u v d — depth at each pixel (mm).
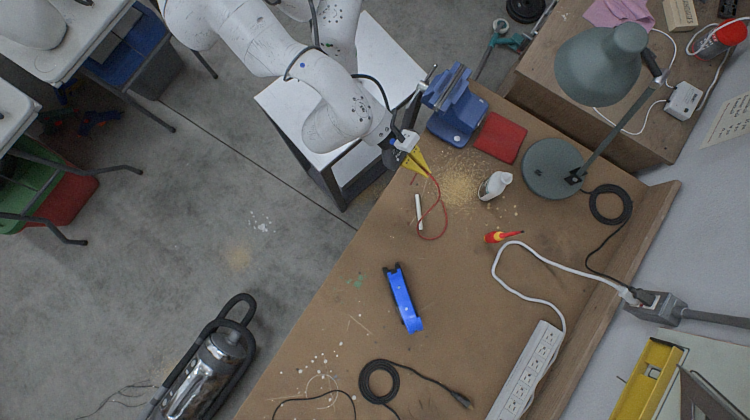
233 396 1742
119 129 1937
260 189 1901
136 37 1615
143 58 1675
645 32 557
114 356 1760
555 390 868
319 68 512
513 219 989
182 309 1800
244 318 1628
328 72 516
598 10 1091
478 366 928
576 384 840
